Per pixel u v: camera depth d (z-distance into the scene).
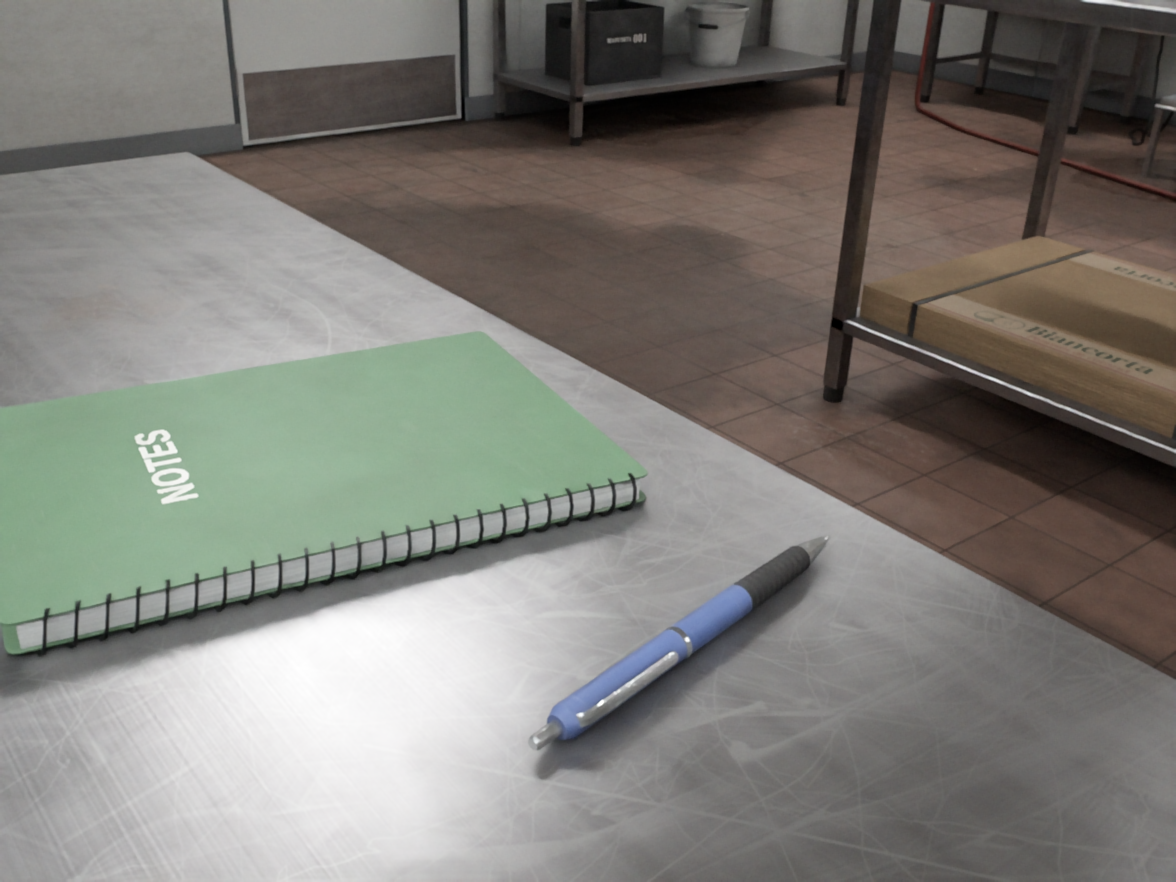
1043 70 5.942
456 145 4.724
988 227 3.920
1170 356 2.236
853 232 2.477
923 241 3.759
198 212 0.724
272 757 0.302
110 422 0.442
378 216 3.827
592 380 0.518
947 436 2.519
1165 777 0.306
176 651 0.340
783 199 4.153
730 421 2.553
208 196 0.755
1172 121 5.502
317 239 0.683
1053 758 0.311
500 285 3.278
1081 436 2.539
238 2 4.352
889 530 0.412
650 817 0.288
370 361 0.499
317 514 0.387
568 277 3.354
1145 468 2.415
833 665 0.343
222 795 0.290
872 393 2.706
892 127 5.268
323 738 0.309
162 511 0.386
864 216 2.465
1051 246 2.836
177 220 0.708
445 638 0.349
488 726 0.315
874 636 0.356
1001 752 0.312
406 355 0.506
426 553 0.387
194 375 0.510
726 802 0.293
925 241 3.760
